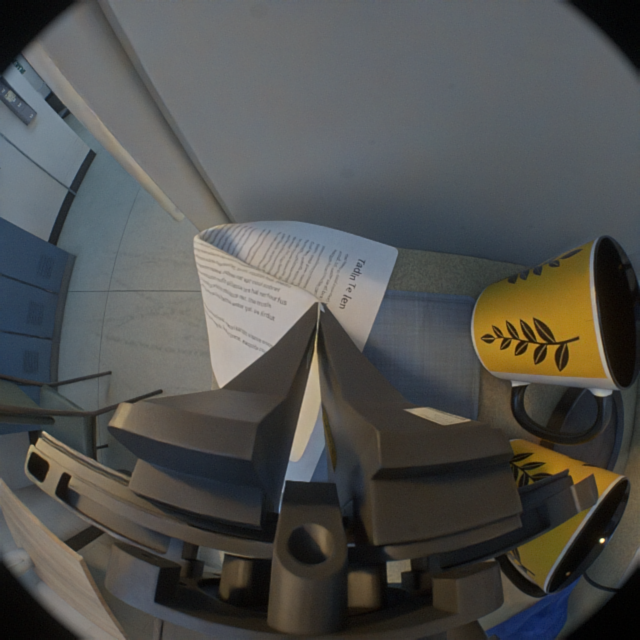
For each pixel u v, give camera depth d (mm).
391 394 58
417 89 99
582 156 96
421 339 185
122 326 1113
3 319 626
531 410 173
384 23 61
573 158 102
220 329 155
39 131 693
